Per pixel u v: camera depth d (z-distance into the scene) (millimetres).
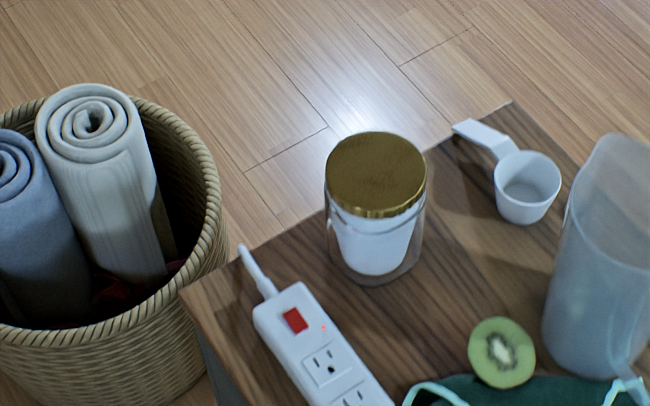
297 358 846
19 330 1336
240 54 2069
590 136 1947
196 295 914
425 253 937
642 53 2063
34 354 1373
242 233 1831
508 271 926
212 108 1992
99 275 1620
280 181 1894
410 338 889
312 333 859
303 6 2142
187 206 1723
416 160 839
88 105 1437
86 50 2078
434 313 903
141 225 1531
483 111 1982
